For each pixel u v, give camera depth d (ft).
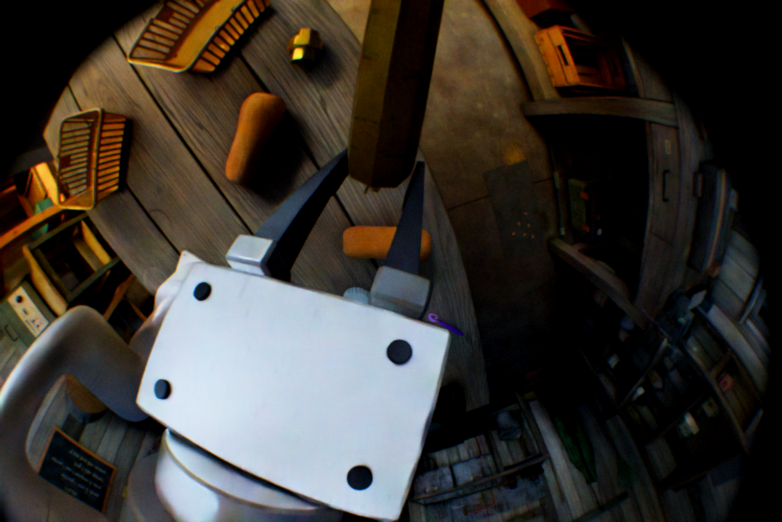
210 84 0.475
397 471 0.167
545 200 3.140
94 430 2.524
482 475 5.679
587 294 4.133
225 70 0.442
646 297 1.666
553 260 4.021
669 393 2.387
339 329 0.195
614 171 2.059
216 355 0.184
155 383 0.167
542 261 4.056
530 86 1.480
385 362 0.189
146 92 0.356
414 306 0.224
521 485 6.056
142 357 0.700
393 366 0.189
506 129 2.345
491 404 7.885
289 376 0.183
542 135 2.278
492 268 4.211
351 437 0.173
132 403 0.605
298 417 0.175
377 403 0.181
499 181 3.005
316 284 1.326
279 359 0.186
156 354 0.180
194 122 0.596
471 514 6.247
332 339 0.192
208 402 0.173
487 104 2.087
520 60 1.177
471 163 2.848
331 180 0.301
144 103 0.399
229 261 0.234
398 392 0.184
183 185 0.812
